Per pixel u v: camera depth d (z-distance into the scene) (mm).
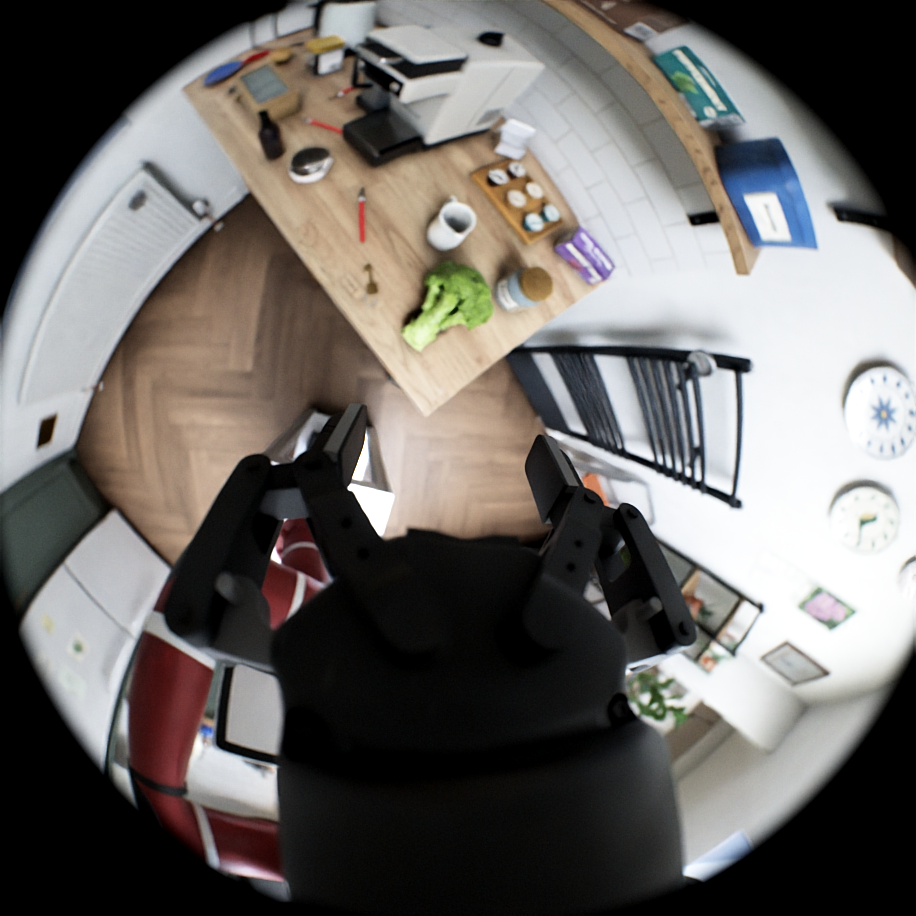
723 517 809
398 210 410
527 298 468
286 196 312
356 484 653
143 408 817
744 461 595
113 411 696
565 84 202
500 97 235
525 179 458
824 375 238
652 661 58
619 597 81
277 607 282
